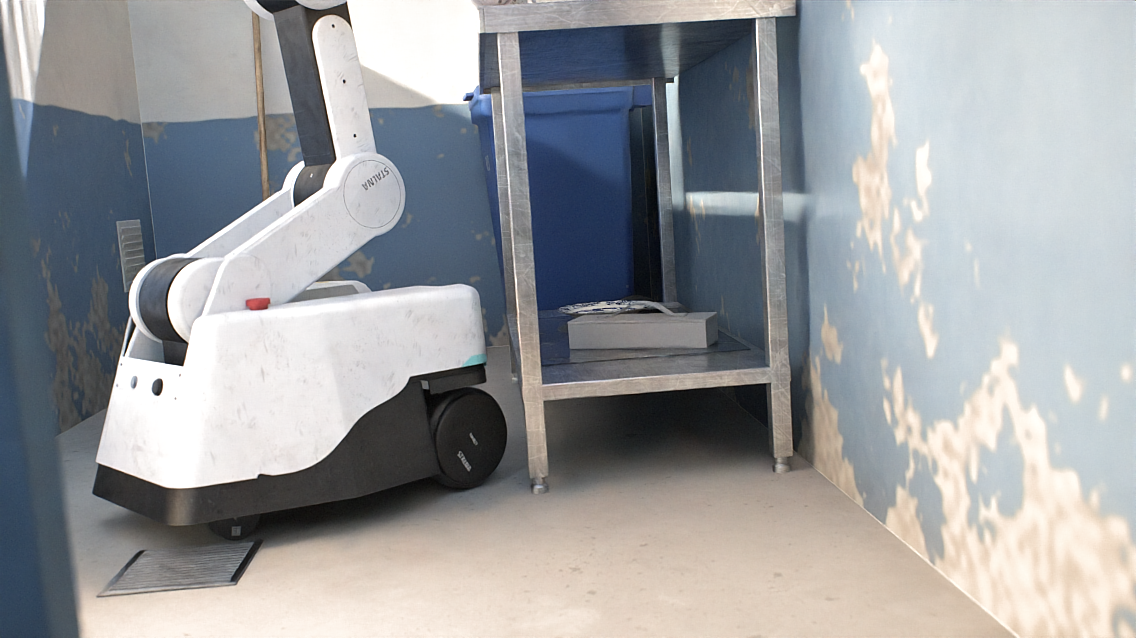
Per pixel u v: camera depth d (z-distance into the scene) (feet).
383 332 6.156
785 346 6.472
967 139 4.234
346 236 6.529
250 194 12.229
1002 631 4.184
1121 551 3.385
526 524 5.904
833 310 6.040
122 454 6.125
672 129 10.565
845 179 5.680
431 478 6.988
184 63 12.005
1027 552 3.997
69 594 2.021
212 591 5.192
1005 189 3.958
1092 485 3.523
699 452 7.197
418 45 12.170
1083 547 3.606
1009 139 3.901
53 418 2.006
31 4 9.259
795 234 6.665
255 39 11.830
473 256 12.503
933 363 4.722
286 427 5.831
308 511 6.427
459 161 12.359
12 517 1.903
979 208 4.176
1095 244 3.402
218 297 5.892
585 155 10.793
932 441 4.797
